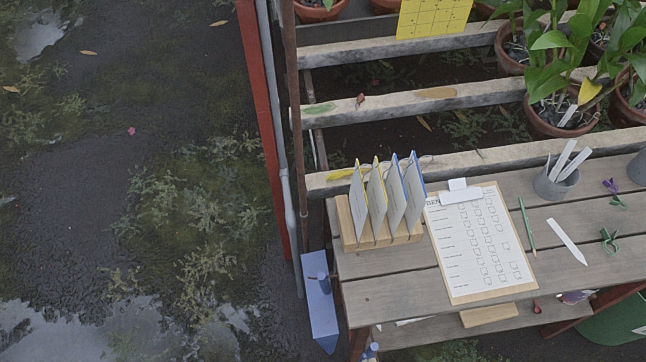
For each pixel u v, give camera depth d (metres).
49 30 2.496
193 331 1.828
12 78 2.359
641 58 1.020
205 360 1.783
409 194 1.055
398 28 0.717
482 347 1.802
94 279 1.917
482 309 1.421
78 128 2.230
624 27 1.097
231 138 2.204
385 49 1.411
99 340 1.814
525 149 1.242
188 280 1.913
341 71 2.375
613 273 1.097
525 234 1.139
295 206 2.055
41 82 2.348
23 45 2.451
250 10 0.871
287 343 1.809
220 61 2.403
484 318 1.410
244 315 1.854
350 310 1.061
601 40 1.389
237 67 2.386
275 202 1.515
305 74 1.421
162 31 2.491
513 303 1.429
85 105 2.287
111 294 1.891
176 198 2.073
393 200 1.042
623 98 1.318
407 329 1.437
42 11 2.554
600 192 1.187
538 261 1.110
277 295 1.888
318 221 2.025
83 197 2.075
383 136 2.209
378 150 2.176
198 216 2.034
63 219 2.030
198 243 1.983
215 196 2.077
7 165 2.144
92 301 1.879
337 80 2.351
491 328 1.439
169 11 2.553
